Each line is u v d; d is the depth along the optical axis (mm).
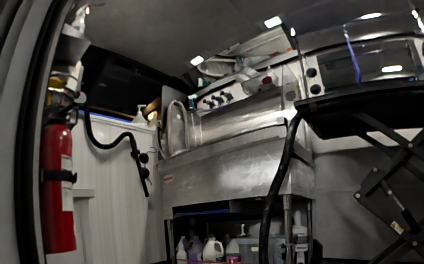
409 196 1113
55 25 268
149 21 1009
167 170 1610
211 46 1364
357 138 1257
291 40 1192
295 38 1036
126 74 1435
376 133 1169
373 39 909
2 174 284
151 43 1247
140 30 1082
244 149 1181
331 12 895
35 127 315
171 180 1592
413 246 786
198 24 1104
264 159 1117
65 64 718
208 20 1070
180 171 1522
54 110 429
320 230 1533
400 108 791
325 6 852
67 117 459
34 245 336
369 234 1317
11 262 310
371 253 1323
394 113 857
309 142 1367
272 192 895
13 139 289
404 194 1132
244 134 1144
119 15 891
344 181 1371
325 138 1265
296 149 1029
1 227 293
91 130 1174
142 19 977
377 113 898
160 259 1765
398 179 1141
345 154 1331
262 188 1152
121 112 2307
